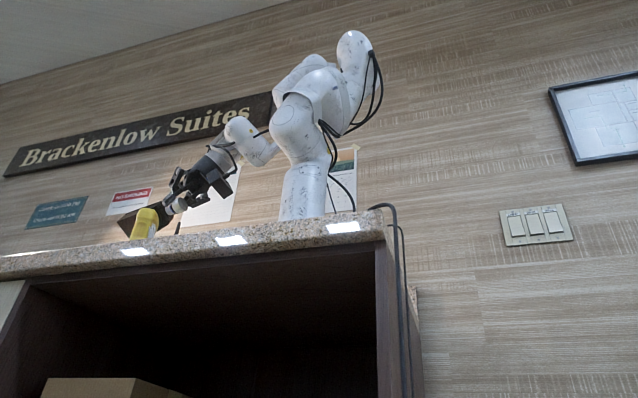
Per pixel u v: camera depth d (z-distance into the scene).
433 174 1.300
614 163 1.135
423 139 1.392
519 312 0.998
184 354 1.194
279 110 0.868
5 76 2.757
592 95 1.271
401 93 1.549
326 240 0.634
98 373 0.940
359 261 0.649
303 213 0.786
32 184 1.987
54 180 1.948
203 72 2.076
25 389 0.778
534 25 1.532
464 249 1.130
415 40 1.698
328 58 1.815
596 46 1.385
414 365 0.805
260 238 0.658
